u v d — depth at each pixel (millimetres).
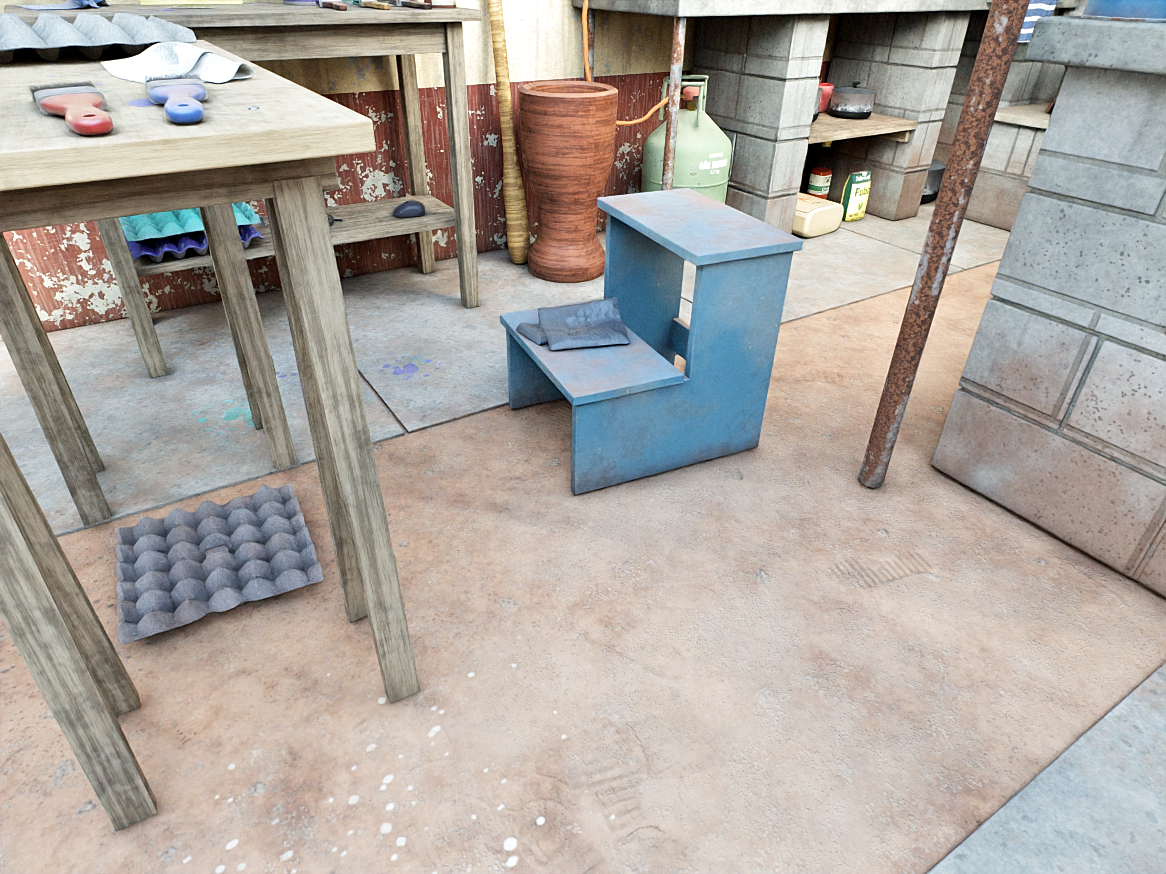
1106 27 1032
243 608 1180
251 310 1342
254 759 957
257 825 885
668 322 1767
